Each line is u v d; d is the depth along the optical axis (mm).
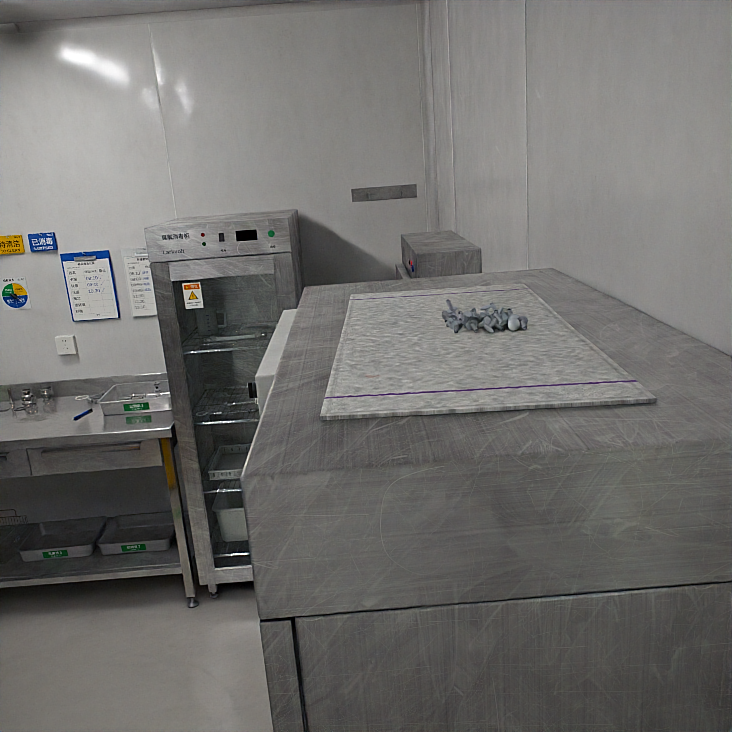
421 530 569
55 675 2778
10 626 3112
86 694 2662
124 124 3155
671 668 612
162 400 3107
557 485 562
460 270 2272
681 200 876
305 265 3349
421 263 2262
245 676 2694
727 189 768
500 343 865
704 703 623
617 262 1104
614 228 1105
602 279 1176
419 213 3300
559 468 558
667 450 556
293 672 604
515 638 599
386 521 566
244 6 3013
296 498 558
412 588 583
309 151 3210
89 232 3278
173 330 2817
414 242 2571
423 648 599
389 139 3206
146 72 3100
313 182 3247
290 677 606
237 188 3245
